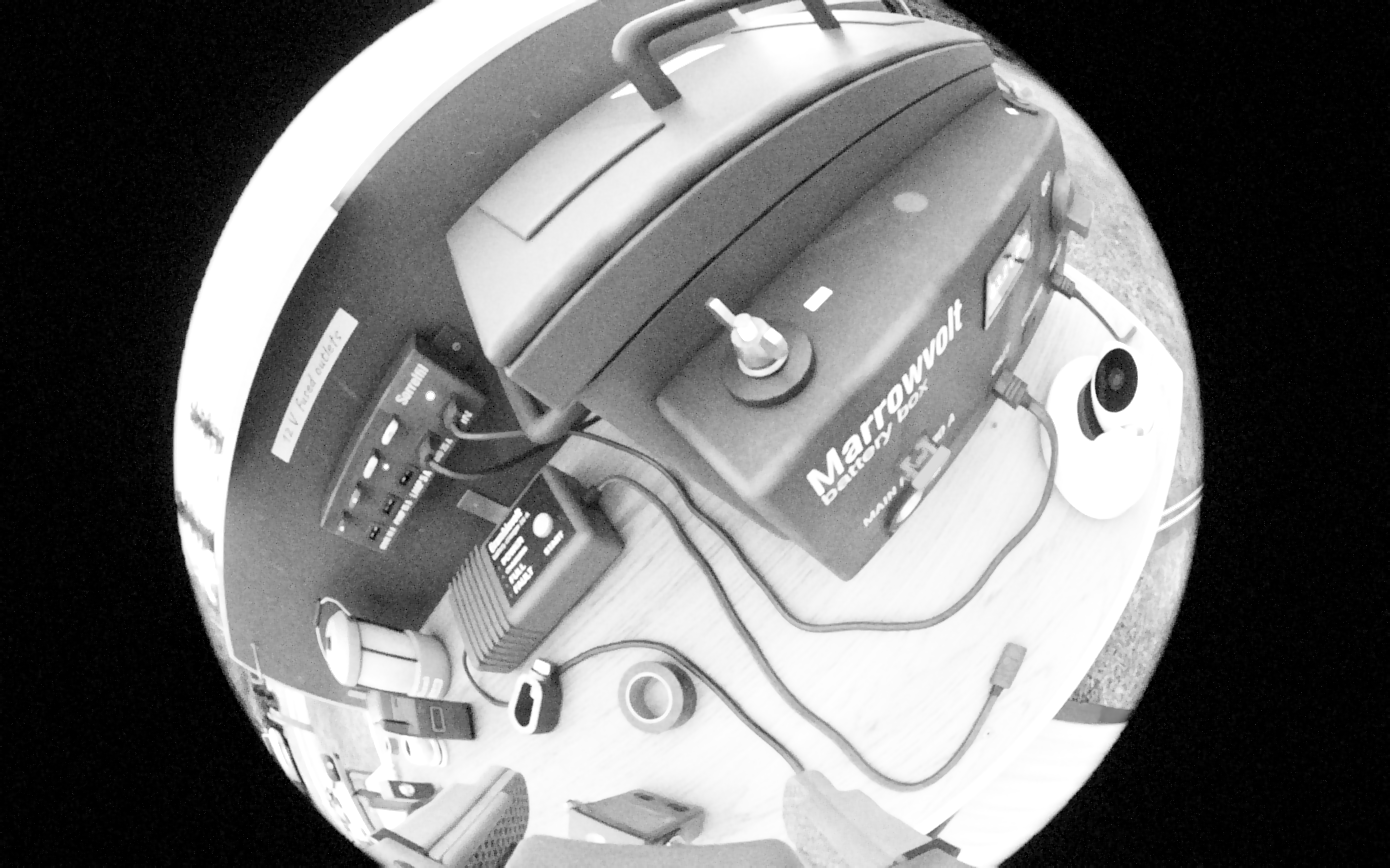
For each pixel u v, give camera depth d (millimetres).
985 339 139
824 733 208
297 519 271
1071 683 135
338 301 218
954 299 103
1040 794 119
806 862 69
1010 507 210
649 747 259
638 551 335
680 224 97
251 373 134
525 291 94
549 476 345
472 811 63
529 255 105
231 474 193
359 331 244
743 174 96
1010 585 192
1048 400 196
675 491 342
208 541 17441
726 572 293
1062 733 144
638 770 253
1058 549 180
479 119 203
